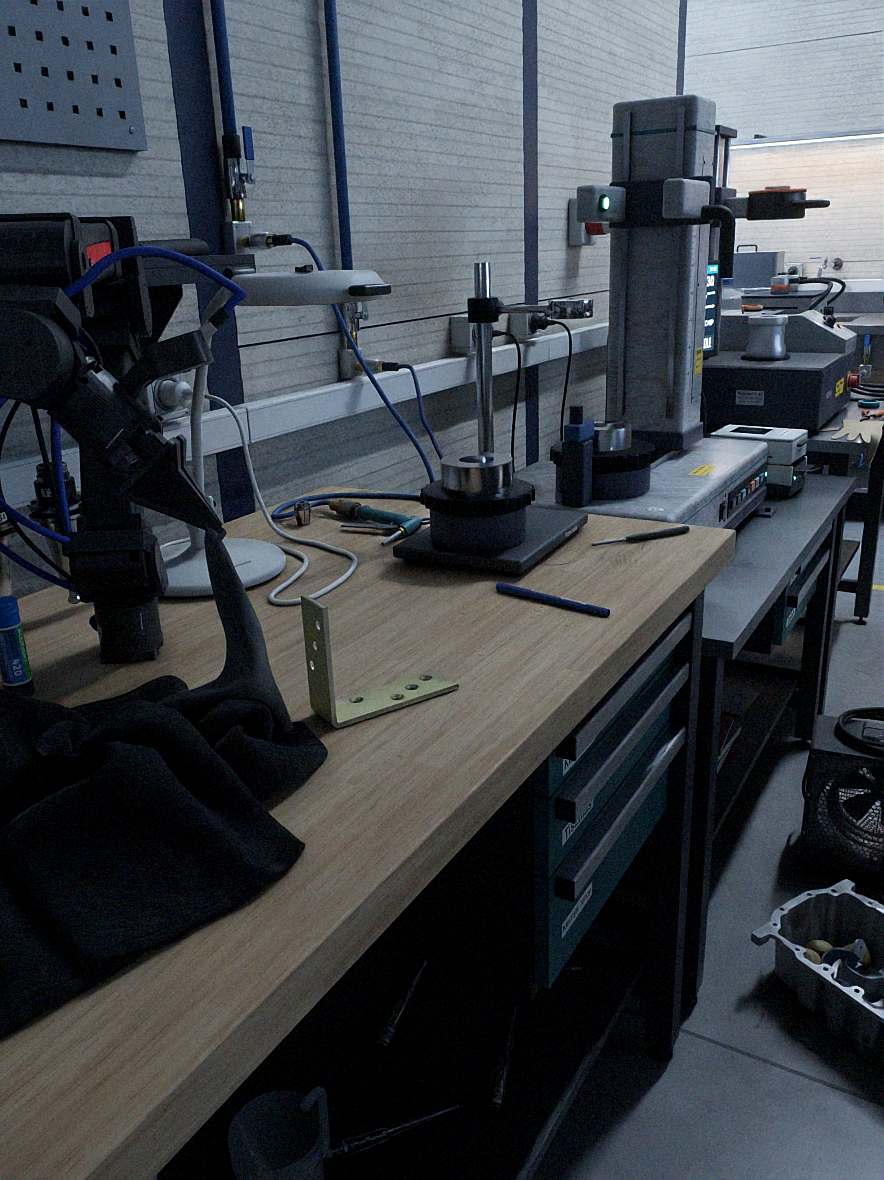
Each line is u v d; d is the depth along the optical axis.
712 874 2.047
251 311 1.556
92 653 0.989
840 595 3.588
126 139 1.279
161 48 1.330
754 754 2.121
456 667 0.923
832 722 2.036
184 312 1.433
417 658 0.947
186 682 0.913
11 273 0.708
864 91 4.513
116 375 0.945
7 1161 0.433
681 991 1.688
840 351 2.607
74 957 0.545
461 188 2.058
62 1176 0.425
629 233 1.818
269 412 1.567
